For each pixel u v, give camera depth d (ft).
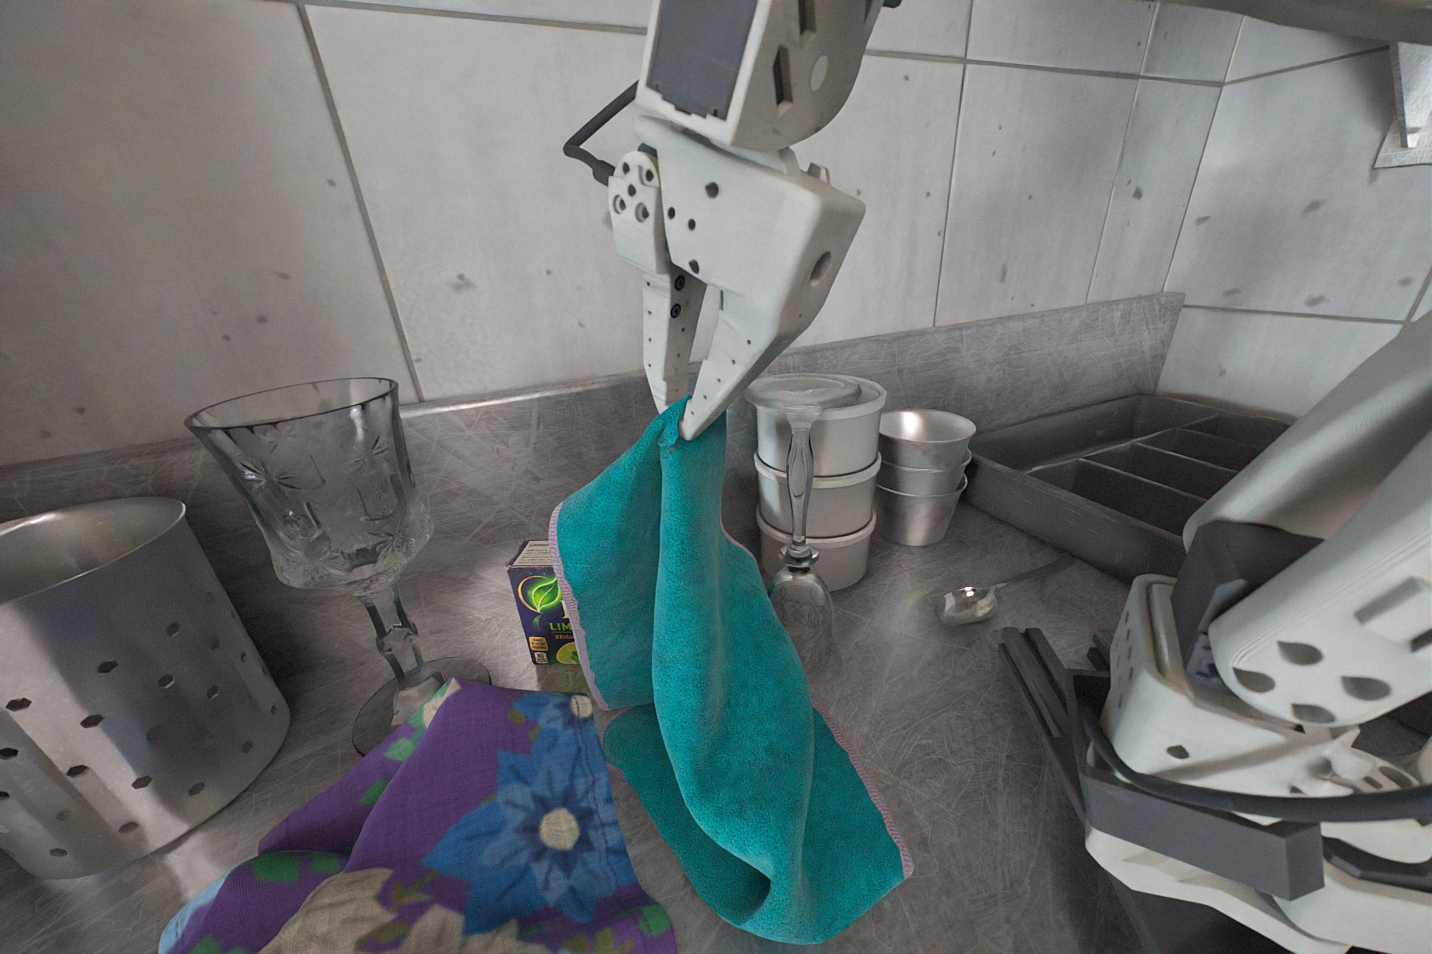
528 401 1.002
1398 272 1.363
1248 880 0.399
